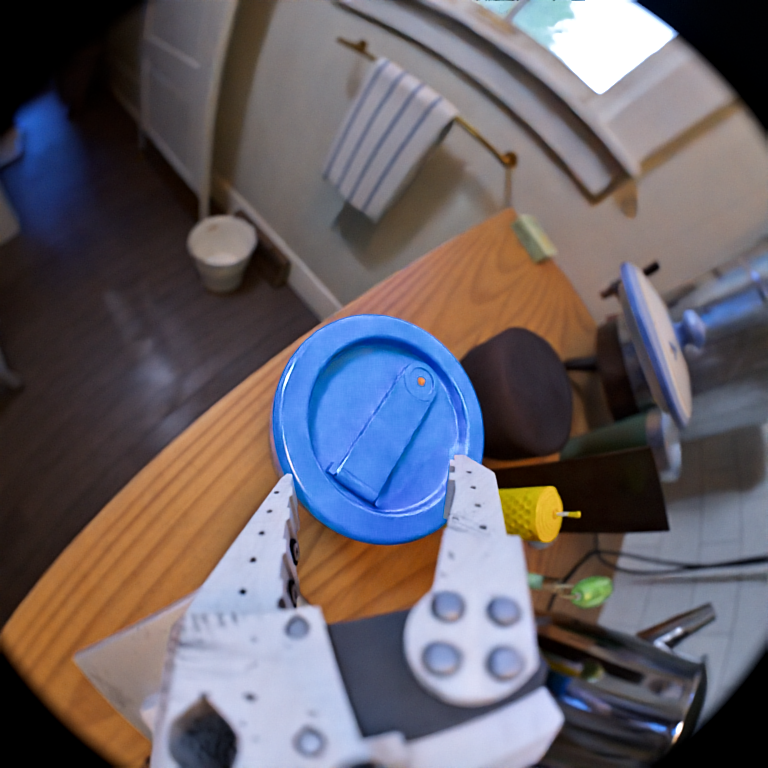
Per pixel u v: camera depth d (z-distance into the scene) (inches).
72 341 29.47
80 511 25.17
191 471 6.73
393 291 11.63
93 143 34.04
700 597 8.37
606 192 15.66
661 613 9.78
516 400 8.46
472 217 24.35
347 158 23.83
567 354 17.42
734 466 11.54
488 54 12.54
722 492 11.41
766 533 6.83
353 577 7.86
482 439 6.32
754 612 4.77
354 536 4.51
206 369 39.28
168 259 39.82
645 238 15.71
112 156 36.49
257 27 17.32
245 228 39.56
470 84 15.55
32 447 23.15
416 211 27.36
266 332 45.19
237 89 25.94
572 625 6.31
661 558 12.53
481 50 12.52
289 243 42.90
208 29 13.79
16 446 21.57
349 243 35.79
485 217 23.59
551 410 9.32
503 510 6.25
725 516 10.21
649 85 7.83
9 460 20.39
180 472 6.58
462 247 15.01
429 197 25.44
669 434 10.50
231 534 6.75
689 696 1.98
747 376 6.66
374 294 11.14
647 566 13.00
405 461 5.65
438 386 6.55
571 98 11.52
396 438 5.47
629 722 2.48
